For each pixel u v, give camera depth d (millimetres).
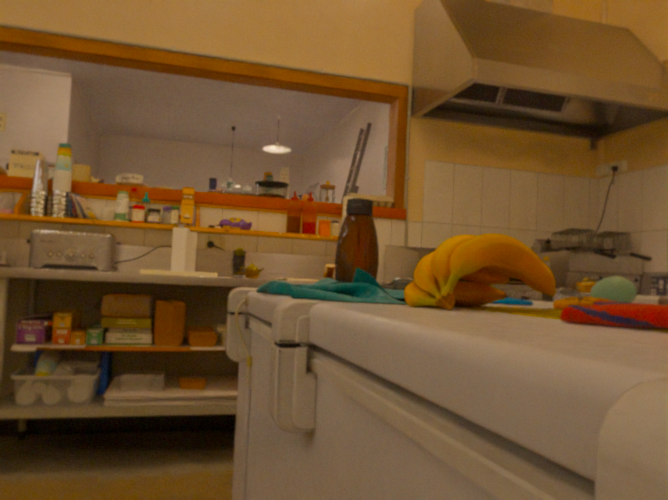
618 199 4039
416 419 395
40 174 3087
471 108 3914
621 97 3341
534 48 3373
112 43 3346
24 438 3063
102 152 12884
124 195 3169
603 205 4176
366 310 571
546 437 249
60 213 3088
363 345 485
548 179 4115
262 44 3588
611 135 4069
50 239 2980
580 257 3619
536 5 3837
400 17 3851
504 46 3287
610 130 4117
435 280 686
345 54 3736
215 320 3449
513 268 697
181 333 2827
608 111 4050
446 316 527
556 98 3924
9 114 8786
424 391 367
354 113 10232
